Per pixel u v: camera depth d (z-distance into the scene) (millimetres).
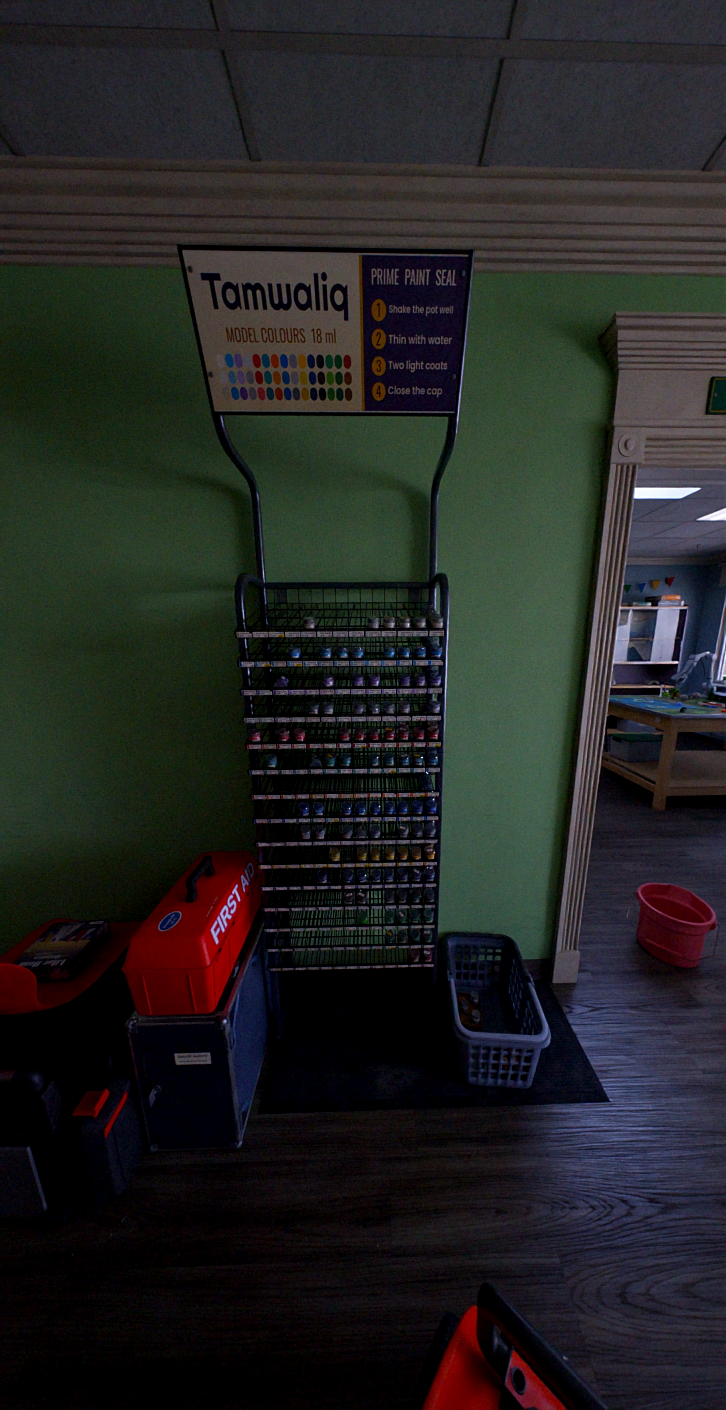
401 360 848
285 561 1276
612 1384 753
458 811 1492
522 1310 838
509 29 756
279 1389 751
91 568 1266
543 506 1259
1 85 826
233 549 1264
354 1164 1075
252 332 815
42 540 1244
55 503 1221
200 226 1034
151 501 1226
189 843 1493
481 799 1483
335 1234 948
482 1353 452
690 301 1145
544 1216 975
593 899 2182
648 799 3573
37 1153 940
